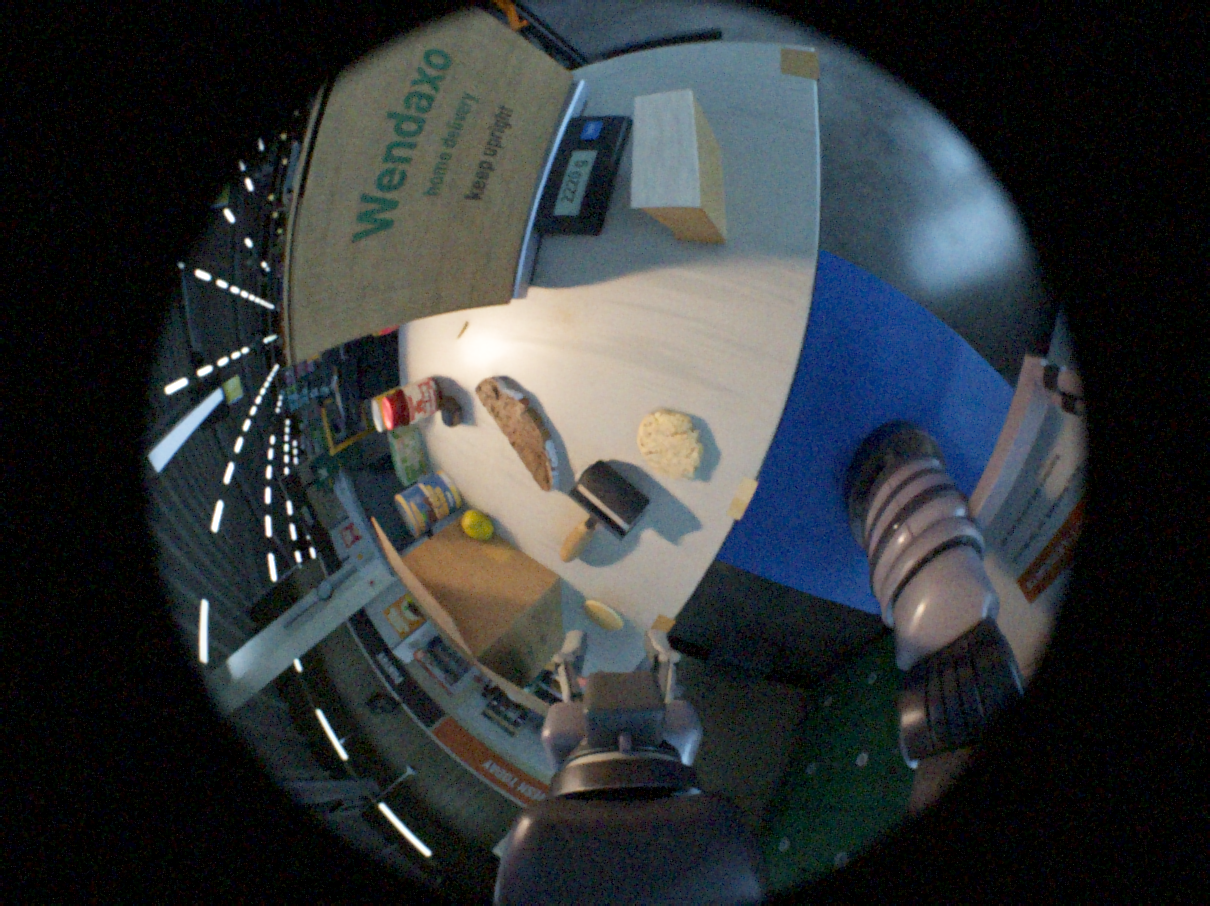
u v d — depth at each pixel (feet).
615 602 1.490
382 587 9.404
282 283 5.385
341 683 7.783
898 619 0.393
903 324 0.630
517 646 1.424
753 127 0.300
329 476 15.782
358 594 7.917
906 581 0.428
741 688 4.633
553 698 14.269
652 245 0.704
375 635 7.464
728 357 0.758
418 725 8.714
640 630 1.511
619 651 1.774
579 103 0.374
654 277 0.753
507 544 1.767
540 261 0.895
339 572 7.748
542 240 0.849
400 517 5.591
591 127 0.437
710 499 0.967
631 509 1.009
